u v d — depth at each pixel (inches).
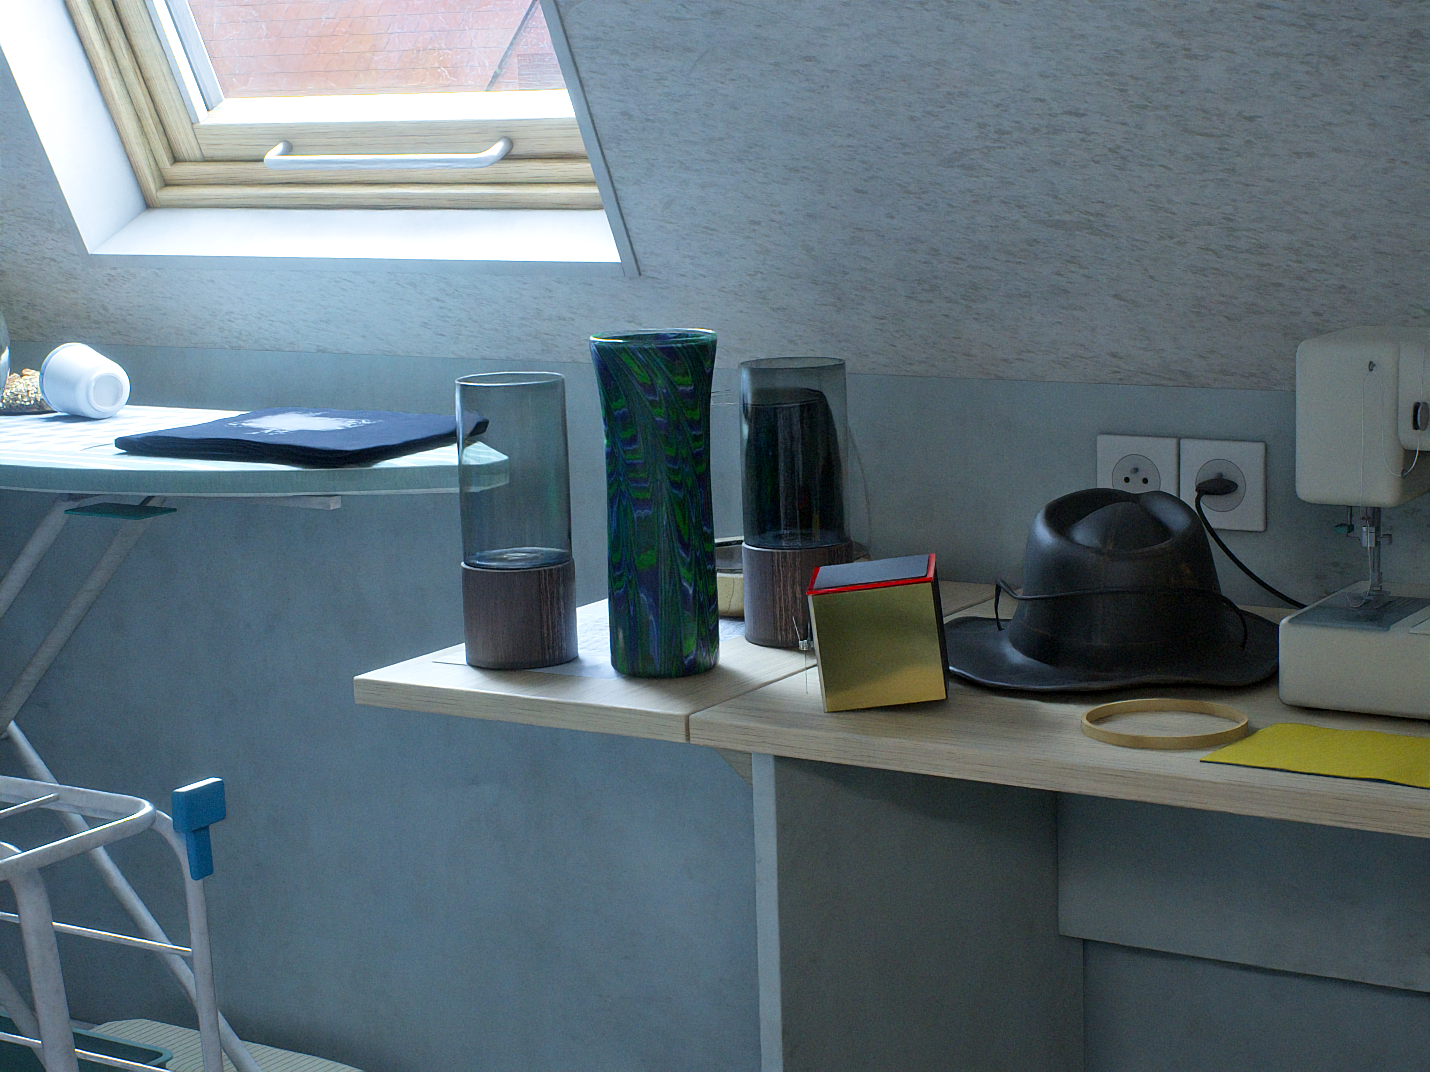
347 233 123.52
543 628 95.50
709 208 109.69
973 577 109.44
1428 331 86.33
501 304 118.47
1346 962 100.29
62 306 133.14
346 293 122.83
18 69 125.27
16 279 133.68
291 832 131.61
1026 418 107.06
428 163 121.14
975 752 82.66
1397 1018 102.70
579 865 122.48
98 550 135.61
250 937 134.18
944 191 103.59
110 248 129.49
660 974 121.00
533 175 120.40
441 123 122.13
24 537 138.29
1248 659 92.54
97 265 129.84
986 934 101.43
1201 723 84.94
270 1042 134.58
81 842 53.50
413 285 120.45
